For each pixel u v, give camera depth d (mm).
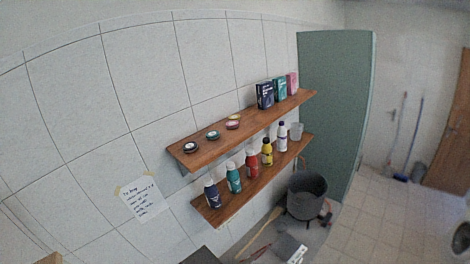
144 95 509
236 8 673
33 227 253
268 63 910
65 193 358
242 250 1062
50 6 217
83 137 392
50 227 305
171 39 520
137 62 464
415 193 1523
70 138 361
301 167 1517
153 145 571
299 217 1144
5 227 150
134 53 449
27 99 240
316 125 1236
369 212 1602
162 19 475
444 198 1183
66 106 338
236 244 1132
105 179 461
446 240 694
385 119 1893
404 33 1355
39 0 184
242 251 1056
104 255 466
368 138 2197
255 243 1119
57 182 337
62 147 344
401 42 1347
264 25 816
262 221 1295
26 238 207
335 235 1496
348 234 1453
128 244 548
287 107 789
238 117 718
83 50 336
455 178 1095
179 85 590
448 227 847
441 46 1005
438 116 1326
